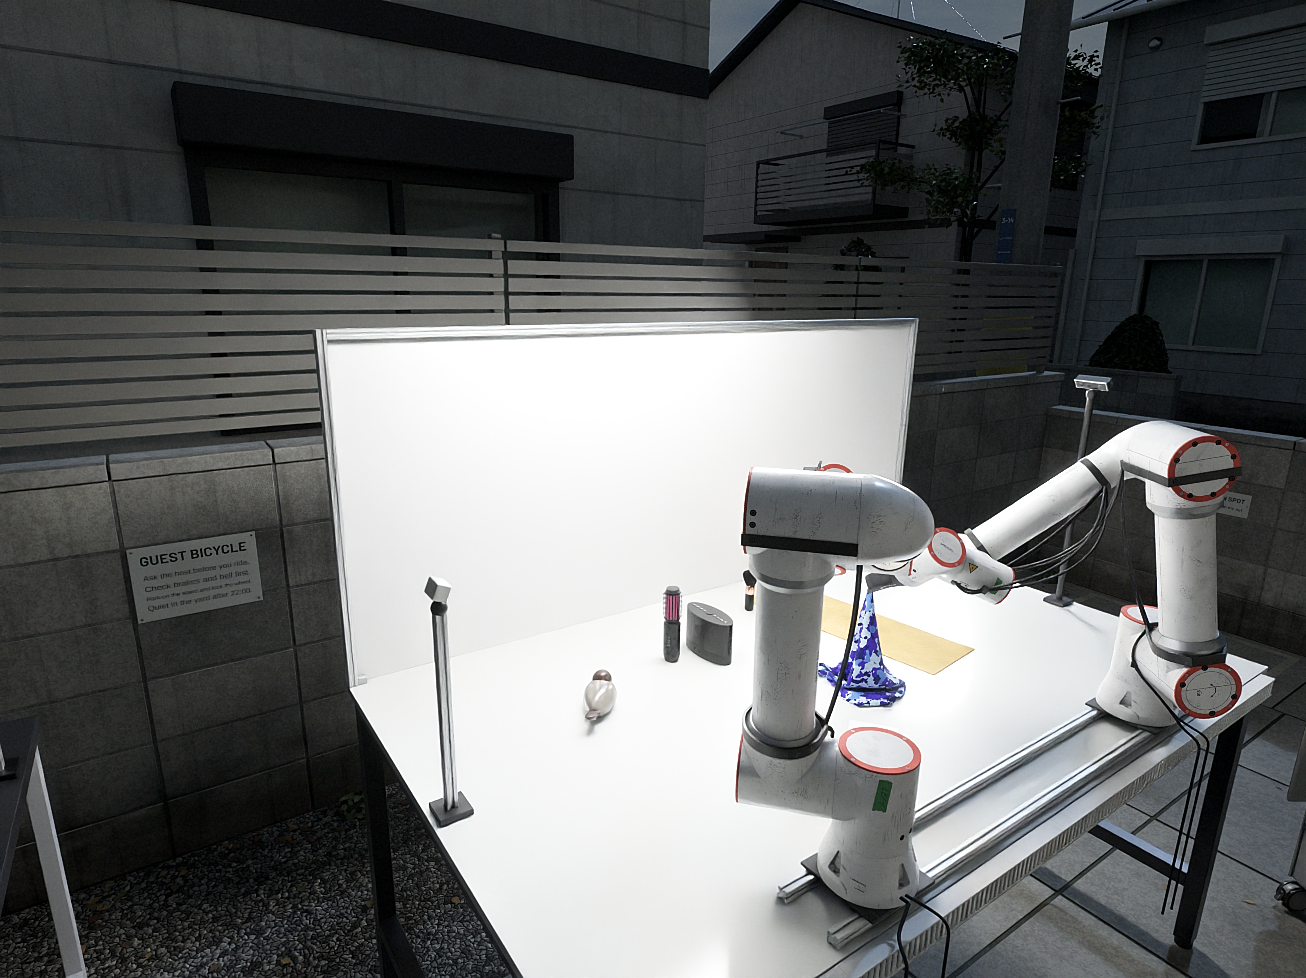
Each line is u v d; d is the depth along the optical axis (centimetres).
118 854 228.0
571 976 101.7
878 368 254.0
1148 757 151.9
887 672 176.2
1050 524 152.8
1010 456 456.3
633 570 214.2
